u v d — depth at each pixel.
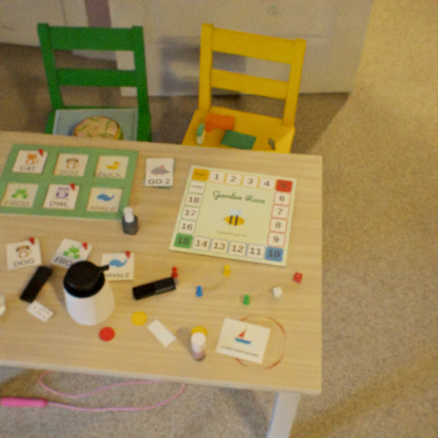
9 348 1.221
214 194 1.458
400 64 2.536
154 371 1.195
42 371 1.723
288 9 2.116
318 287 1.313
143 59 1.787
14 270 1.328
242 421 1.645
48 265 1.327
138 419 1.645
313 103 2.390
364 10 2.128
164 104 2.377
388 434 1.629
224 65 2.285
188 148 1.550
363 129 2.308
